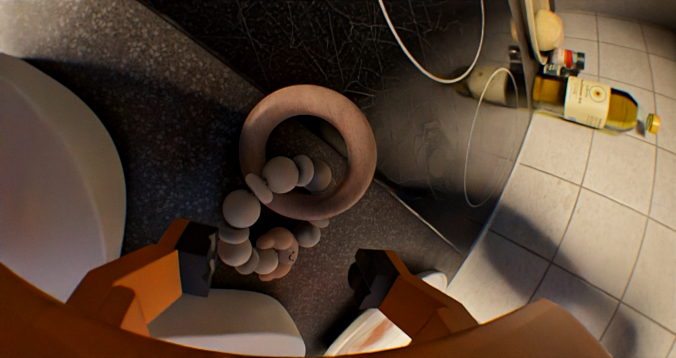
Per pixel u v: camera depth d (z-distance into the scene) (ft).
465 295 1.081
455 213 0.757
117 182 0.178
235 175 0.317
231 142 0.298
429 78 0.448
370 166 0.289
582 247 0.729
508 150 0.942
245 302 0.335
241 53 0.246
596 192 0.759
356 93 0.362
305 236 0.375
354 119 0.266
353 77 0.348
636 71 0.605
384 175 0.466
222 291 0.335
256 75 0.268
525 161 1.158
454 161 0.620
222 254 0.262
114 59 0.168
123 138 0.208
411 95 0.434
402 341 0.973
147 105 0.215
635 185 0.568
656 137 0.477
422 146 0.508
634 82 0.624
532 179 1.086
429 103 0.474
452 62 0.476
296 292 0.472
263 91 0.283
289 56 0.281
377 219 0.536
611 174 0.708
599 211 0.715
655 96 0.480
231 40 0.232
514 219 1.080
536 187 1.051
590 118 0.773
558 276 0.769
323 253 0.474
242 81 0.277
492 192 0.967
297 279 0.459
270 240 0.324
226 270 0.357
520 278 0.915
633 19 0.565
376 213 0.526
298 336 0.351
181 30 0.196
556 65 0.997
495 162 0.862
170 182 0.264
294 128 0.345
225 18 0.217
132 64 0.185
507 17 0.594
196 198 0.293
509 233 1.068
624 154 0.659
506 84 0.715
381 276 0.224
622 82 0.707
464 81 0.530
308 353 0.606
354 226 0.498
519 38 0.750
